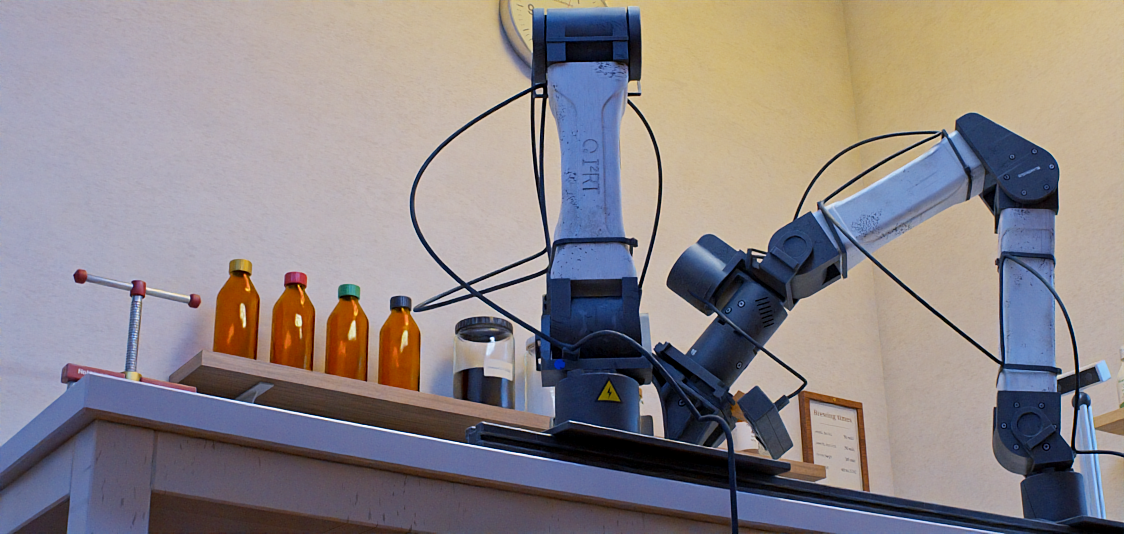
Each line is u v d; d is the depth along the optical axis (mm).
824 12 3696
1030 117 3141
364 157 2753
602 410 1070
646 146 3176
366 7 2875
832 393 3244
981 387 3103
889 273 1358
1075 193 2994
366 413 2492
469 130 2916
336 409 2471
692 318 3082
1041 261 1467
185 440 812
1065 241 2992
